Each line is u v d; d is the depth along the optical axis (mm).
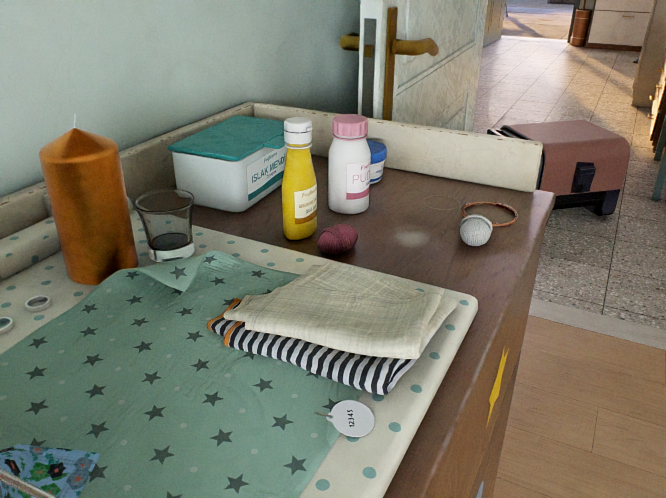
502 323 585
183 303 552
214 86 951
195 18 877
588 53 6852
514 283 634
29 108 665
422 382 456
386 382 433
